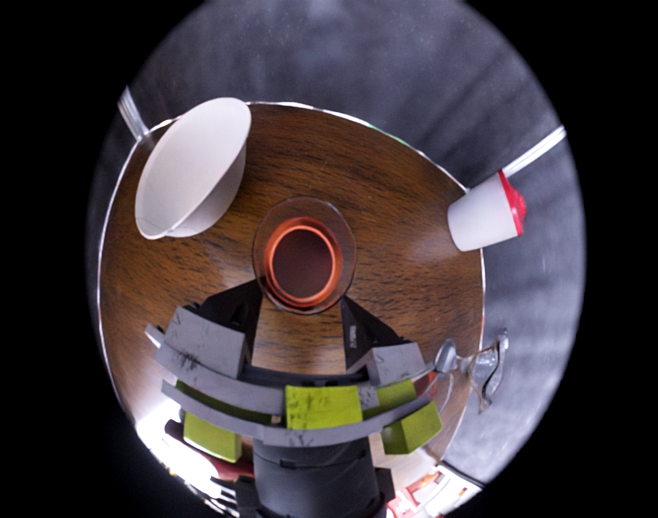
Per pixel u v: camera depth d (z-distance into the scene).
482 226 0.176
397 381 0.070
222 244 0.143
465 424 0.155
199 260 0.130
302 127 0.206
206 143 0.119
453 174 0.309
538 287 0.092
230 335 0.051
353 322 0.104
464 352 0.215
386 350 0.077
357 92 0.191
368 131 0.246
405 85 0.153
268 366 0.131
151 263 0.098
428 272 0.215
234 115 0.102
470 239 0.212
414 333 0.187
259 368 0.058
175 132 0.072
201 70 0.076
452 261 0.242
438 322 0.204
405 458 0.126
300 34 0.089
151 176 0.060
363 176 0.214
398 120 0.225
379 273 0.189
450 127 0.195
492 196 0.144
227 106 0.094
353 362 0.089
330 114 0.231
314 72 0.156
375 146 0.240
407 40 0.078
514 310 0.160
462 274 0.247
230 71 0.114
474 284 0.261
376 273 0.188
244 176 0.165
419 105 0.181
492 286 0.252
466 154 0.234
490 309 0.242
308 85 0.180
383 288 0.186
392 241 0.204
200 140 0.110
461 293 0.236
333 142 0.214
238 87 0.152
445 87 0.124
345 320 0.119
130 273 0.069
